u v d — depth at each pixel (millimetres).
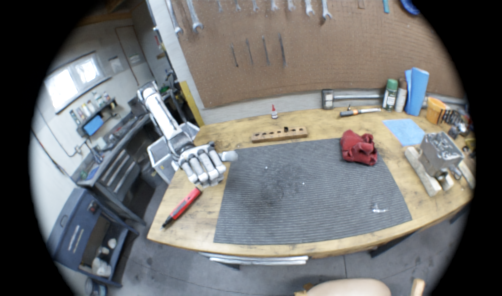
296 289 860
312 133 672
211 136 851
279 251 359
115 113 1687
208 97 829
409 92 532
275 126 777
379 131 578
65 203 826
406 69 519
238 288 948
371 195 388
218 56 662
